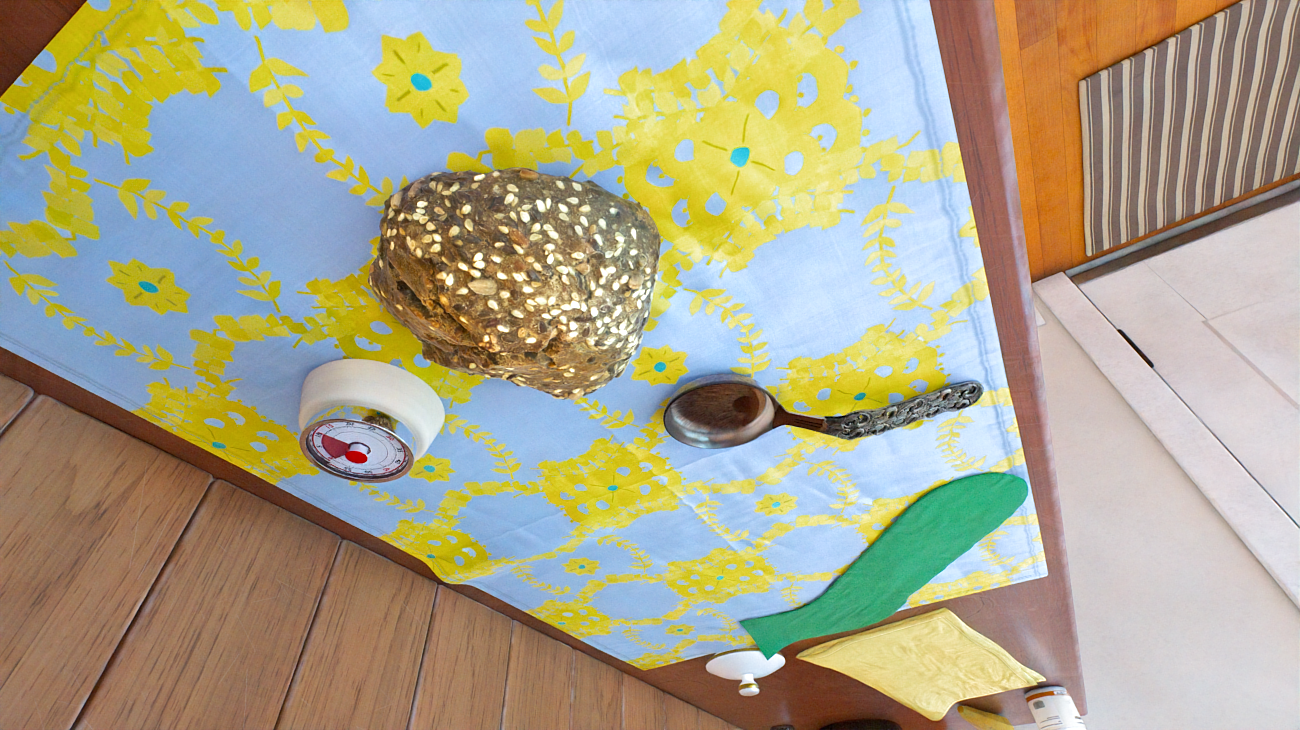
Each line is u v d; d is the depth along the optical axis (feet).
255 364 0.912
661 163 0.693
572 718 1.735
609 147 0.677
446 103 0.635
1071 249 4.217
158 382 0.934
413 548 1.358
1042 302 4.347
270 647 1.089
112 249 0.754
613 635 1.801
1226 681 2.719
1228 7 3.105
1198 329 3.681
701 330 0.890
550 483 1.179
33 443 0.907
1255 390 3.334
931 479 1.214
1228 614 2.847
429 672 1.367
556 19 0.580
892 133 0.676
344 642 1.217
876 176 0.714
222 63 0.599
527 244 0.643
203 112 0.634
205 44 0.586
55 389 0.942
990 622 1.831
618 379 0.963
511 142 0.669
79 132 0.645
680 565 1.467
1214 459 3.194
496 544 1.339
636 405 1.012
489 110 0.642
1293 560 2.800
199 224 0.732
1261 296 3.604
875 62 0.619
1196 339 3.653
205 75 0.607
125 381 0.930
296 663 1.120
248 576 1.104
